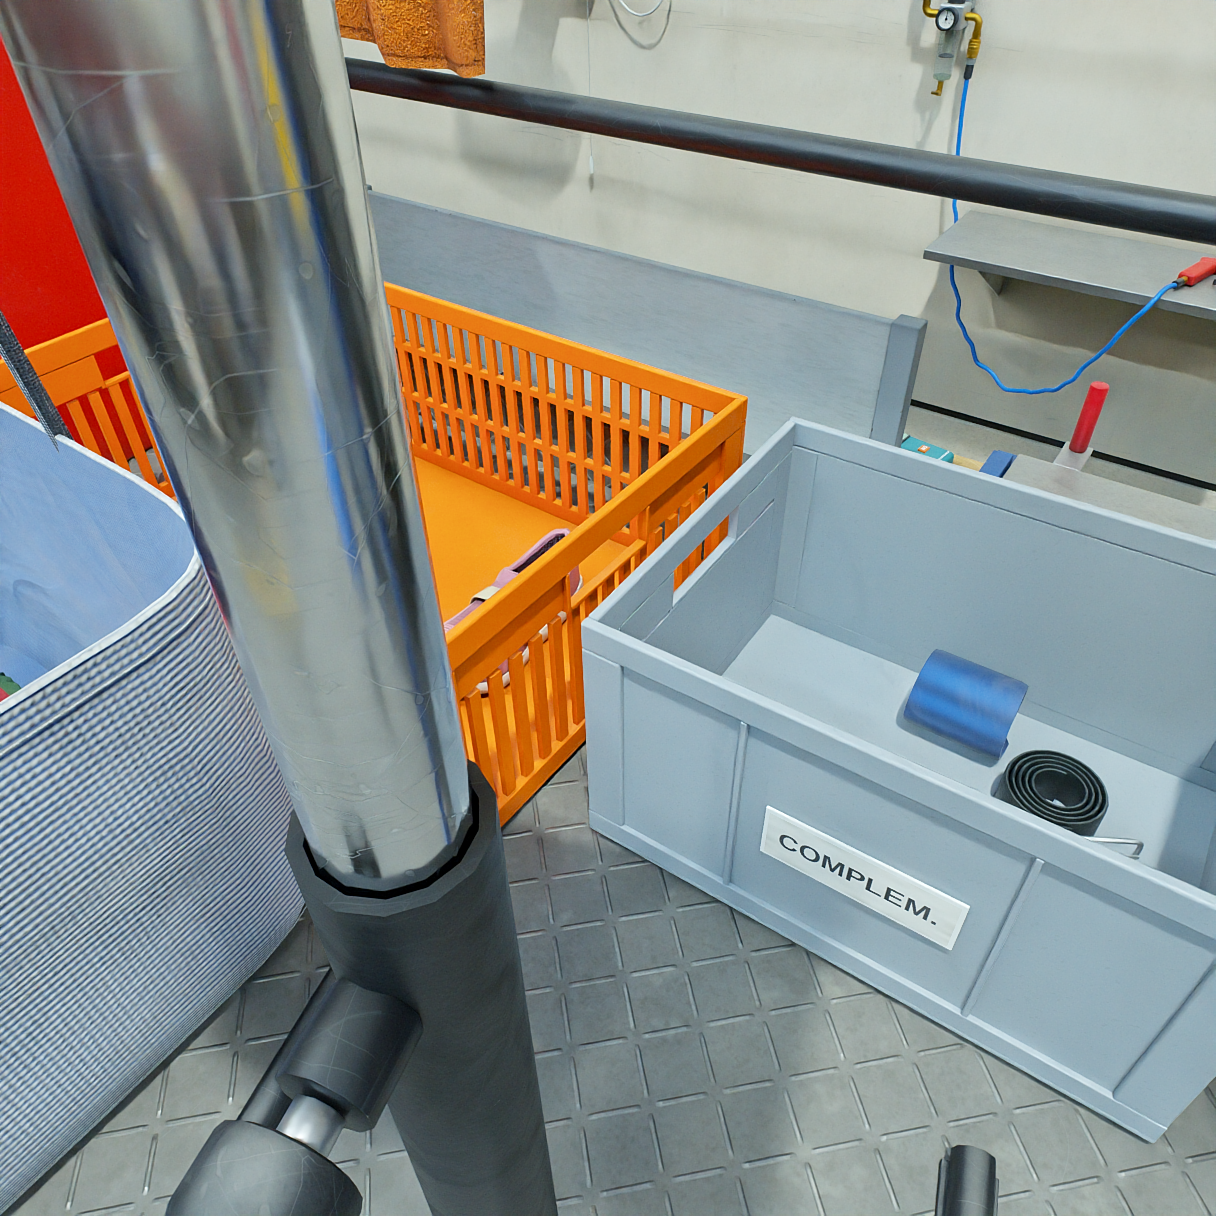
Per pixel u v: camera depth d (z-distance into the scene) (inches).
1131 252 82.57
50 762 17.03
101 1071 21.45
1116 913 18.76
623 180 111.58
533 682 27.42
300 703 5.64
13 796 16.67
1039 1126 22.47
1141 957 19.03
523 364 36.58
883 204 95.69
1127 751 30.01
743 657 33.83
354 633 5.34
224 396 4.29
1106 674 28.91
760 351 42.74
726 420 30.74
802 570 33.46
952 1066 23.53
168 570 22.12
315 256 4.11
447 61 32.45
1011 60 82.66
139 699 18.12
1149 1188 21.46
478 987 8.01
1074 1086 22.31
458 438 41.56
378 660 5.56
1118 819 28.37
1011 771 28.22
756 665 33.52
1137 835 27.94
